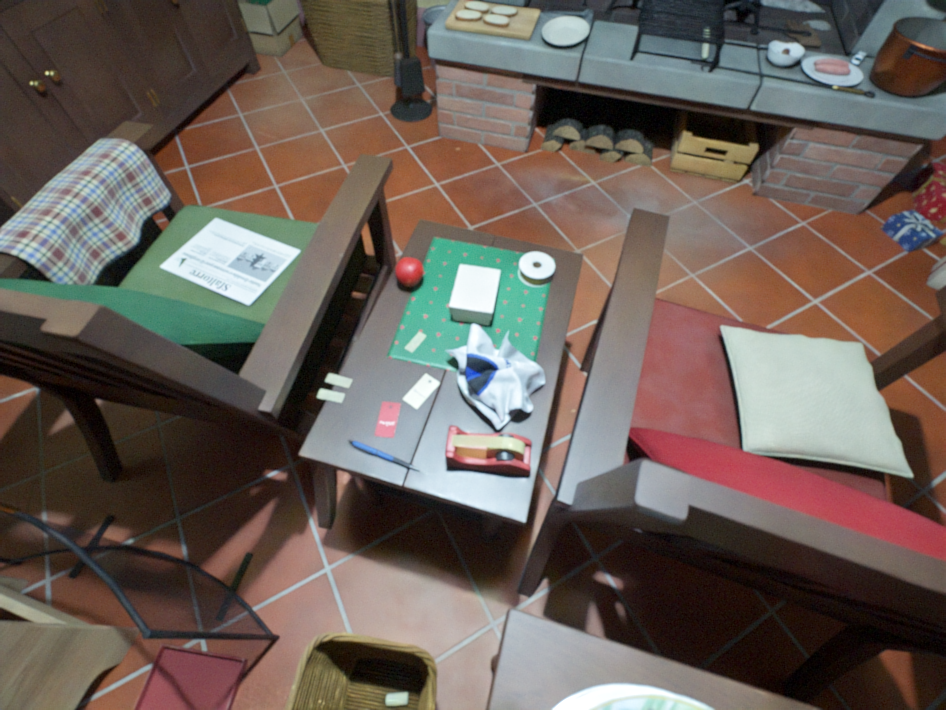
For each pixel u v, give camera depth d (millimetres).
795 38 1770
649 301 859
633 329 825
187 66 2025
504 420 832
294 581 1130
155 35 1847
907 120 1562
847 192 1841
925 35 1556
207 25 2069
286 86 2368
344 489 1254
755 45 1743
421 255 1076
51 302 442
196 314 796
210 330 751
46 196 978
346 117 2225
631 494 355
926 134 1580
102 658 977
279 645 1058
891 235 1829
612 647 408
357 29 2247
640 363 788
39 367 908
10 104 1447
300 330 816
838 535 338
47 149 1577
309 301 850
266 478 1267
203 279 1113
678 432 918
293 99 2303
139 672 1027
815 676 955
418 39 2603
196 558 1154
